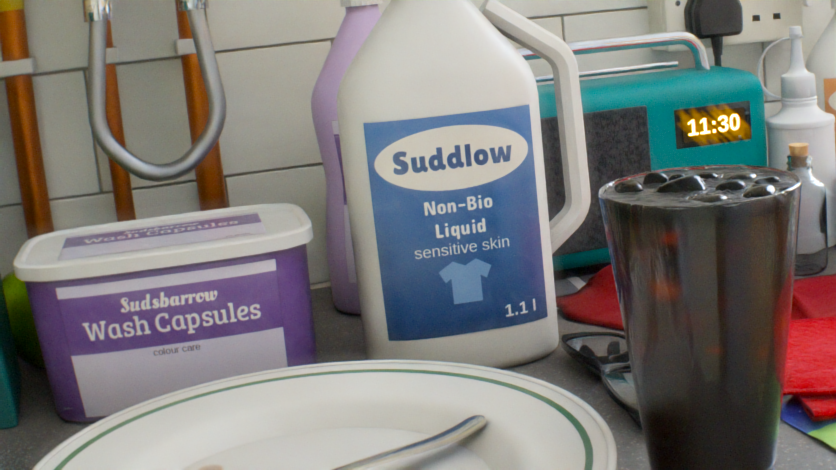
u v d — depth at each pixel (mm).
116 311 618
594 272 891
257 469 501
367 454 514
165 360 631
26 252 645
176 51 822
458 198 661
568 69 703
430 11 660
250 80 873
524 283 680
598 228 852
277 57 879
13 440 598
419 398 553
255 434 539
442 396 552
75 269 605
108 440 504
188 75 821
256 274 643
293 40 882
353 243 686
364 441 530
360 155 655
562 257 849
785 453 526
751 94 879
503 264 673
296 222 686
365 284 673
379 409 553
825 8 1057
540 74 959
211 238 656
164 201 858
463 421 518
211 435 529
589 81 891
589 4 969
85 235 688
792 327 695
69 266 604
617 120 846
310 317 675
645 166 857
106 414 623
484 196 665
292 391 569
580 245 849
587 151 842
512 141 668
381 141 649
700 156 872
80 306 611
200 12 774
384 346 672
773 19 996
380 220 657
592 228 850
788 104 891
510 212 671
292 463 507
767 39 994
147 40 841
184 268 628
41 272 602
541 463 464
